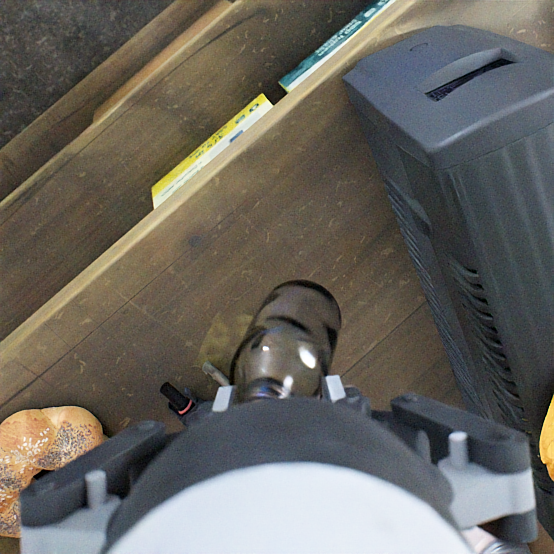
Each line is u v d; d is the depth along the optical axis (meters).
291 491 0.105
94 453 0.209
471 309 0.376
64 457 0.439
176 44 1.144
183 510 0.107
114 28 1.274
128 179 0.840
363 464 0.122
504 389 0.387
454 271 0.377
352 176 0.472
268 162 0.454
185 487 0.116
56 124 1.172
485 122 0.325
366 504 0.104
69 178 0.822
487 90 0.339
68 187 0.824
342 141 0.464
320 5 0.848
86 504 0.191
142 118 0.827
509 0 0.470
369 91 0.404
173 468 0.131
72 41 1.261
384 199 0.483
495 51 0.378
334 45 0.828
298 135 0.455
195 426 0.152
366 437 0.139
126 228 0.854
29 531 0.178
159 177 0.849
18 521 0.445
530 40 0.482
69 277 0.851
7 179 1.174
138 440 0.217
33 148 1.172
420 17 0.457
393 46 0.448
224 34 0.827
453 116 0.335
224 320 0.474
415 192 0.380
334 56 0.465
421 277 0.491
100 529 0.175
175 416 0.482
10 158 1.167
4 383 0.445
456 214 0.339
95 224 0.843
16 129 1.273
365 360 0.511
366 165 0.473
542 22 0.481
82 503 0.189
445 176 0.332
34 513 0.178
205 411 0.237
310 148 0.459
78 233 0.841
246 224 0.461
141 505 0.123
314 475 0.111
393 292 0.503
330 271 0.486
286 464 0.116
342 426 0.140
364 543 0.091
